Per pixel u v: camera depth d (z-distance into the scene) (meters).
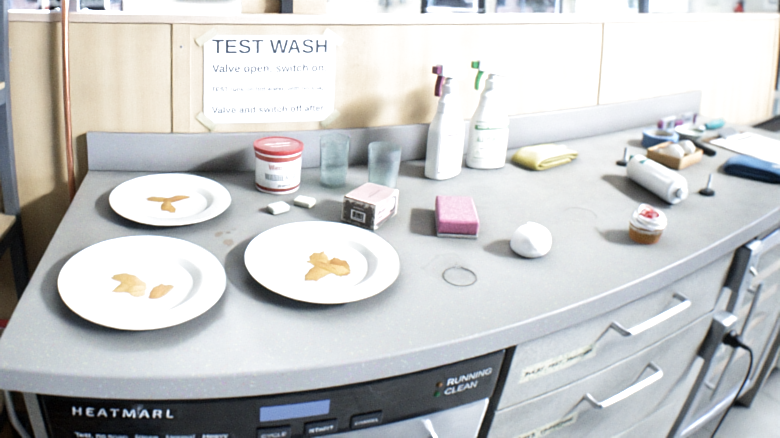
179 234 0.749
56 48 1.018
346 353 0.460
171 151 1.034
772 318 0.742
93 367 0.421
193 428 0.444
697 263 0.528
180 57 1.051
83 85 1.028
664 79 1.256
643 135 1.061
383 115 1.121
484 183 0.937
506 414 0.513
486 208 0.816
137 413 0.434
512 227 0.730
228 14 1.065
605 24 1.207
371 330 0.499
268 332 0.503
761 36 1.354
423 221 0.786
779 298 0.743
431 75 1.135
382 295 0.572
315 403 0.462
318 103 1.097
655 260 0.542
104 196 0.881
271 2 1.181
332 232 0.733
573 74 1.198
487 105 1.025
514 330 0.475
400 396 0.477
